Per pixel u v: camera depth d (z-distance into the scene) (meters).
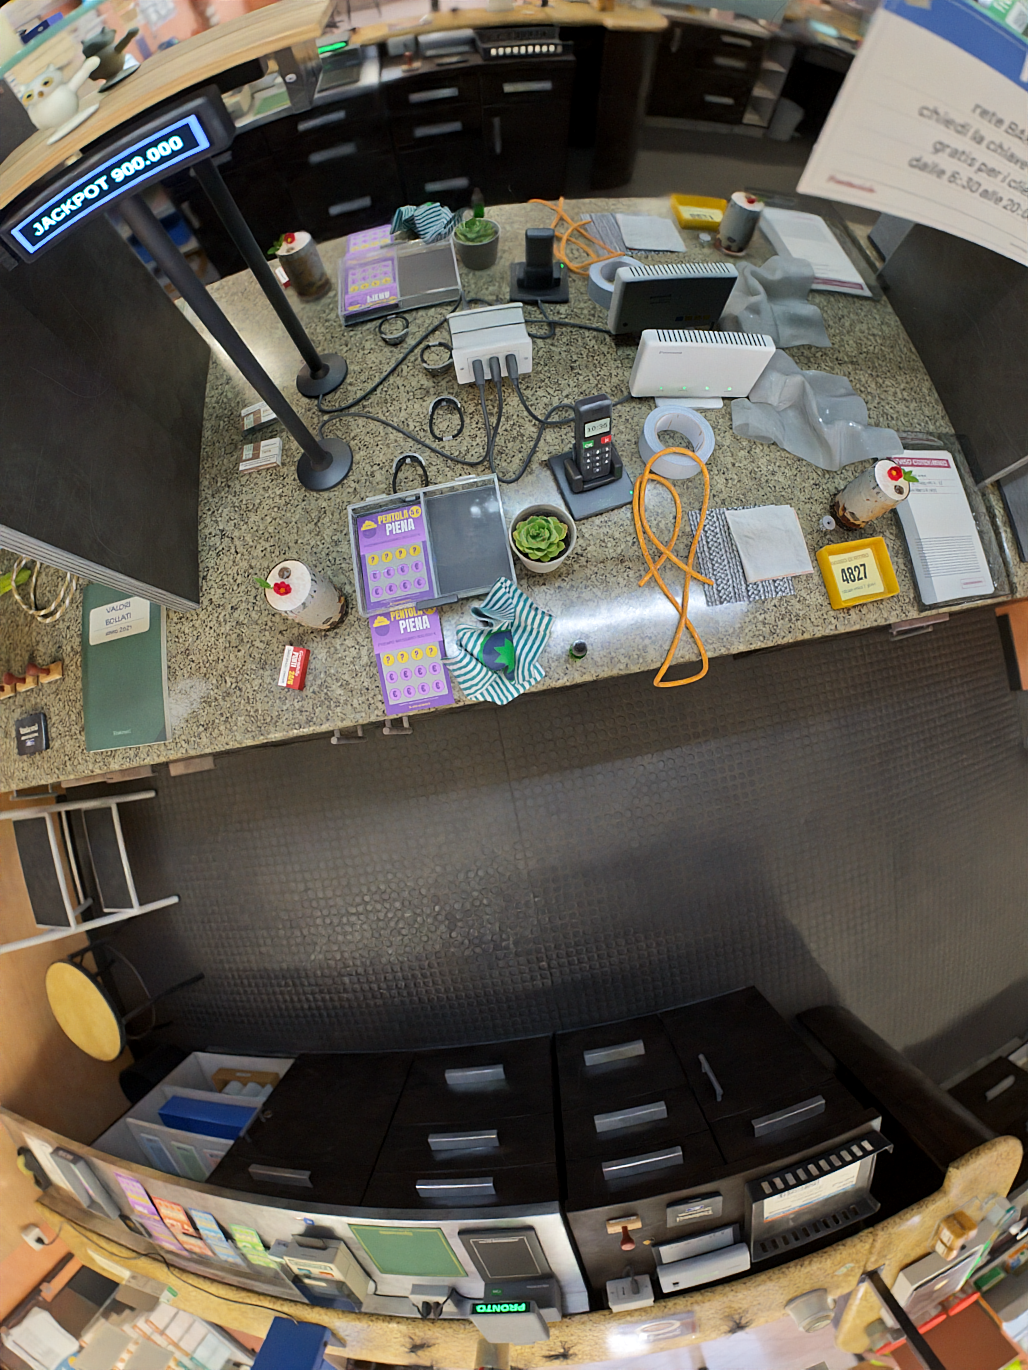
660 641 0.785
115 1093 1.197
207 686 0.768
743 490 0.807
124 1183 0.624
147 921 1.511
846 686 1.617
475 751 1.583
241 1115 1.073
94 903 1.507
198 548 0.785
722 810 1.581
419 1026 1.511
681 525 0.800
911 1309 0.428
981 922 1.560
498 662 0.717
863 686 1.618
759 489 0.808
